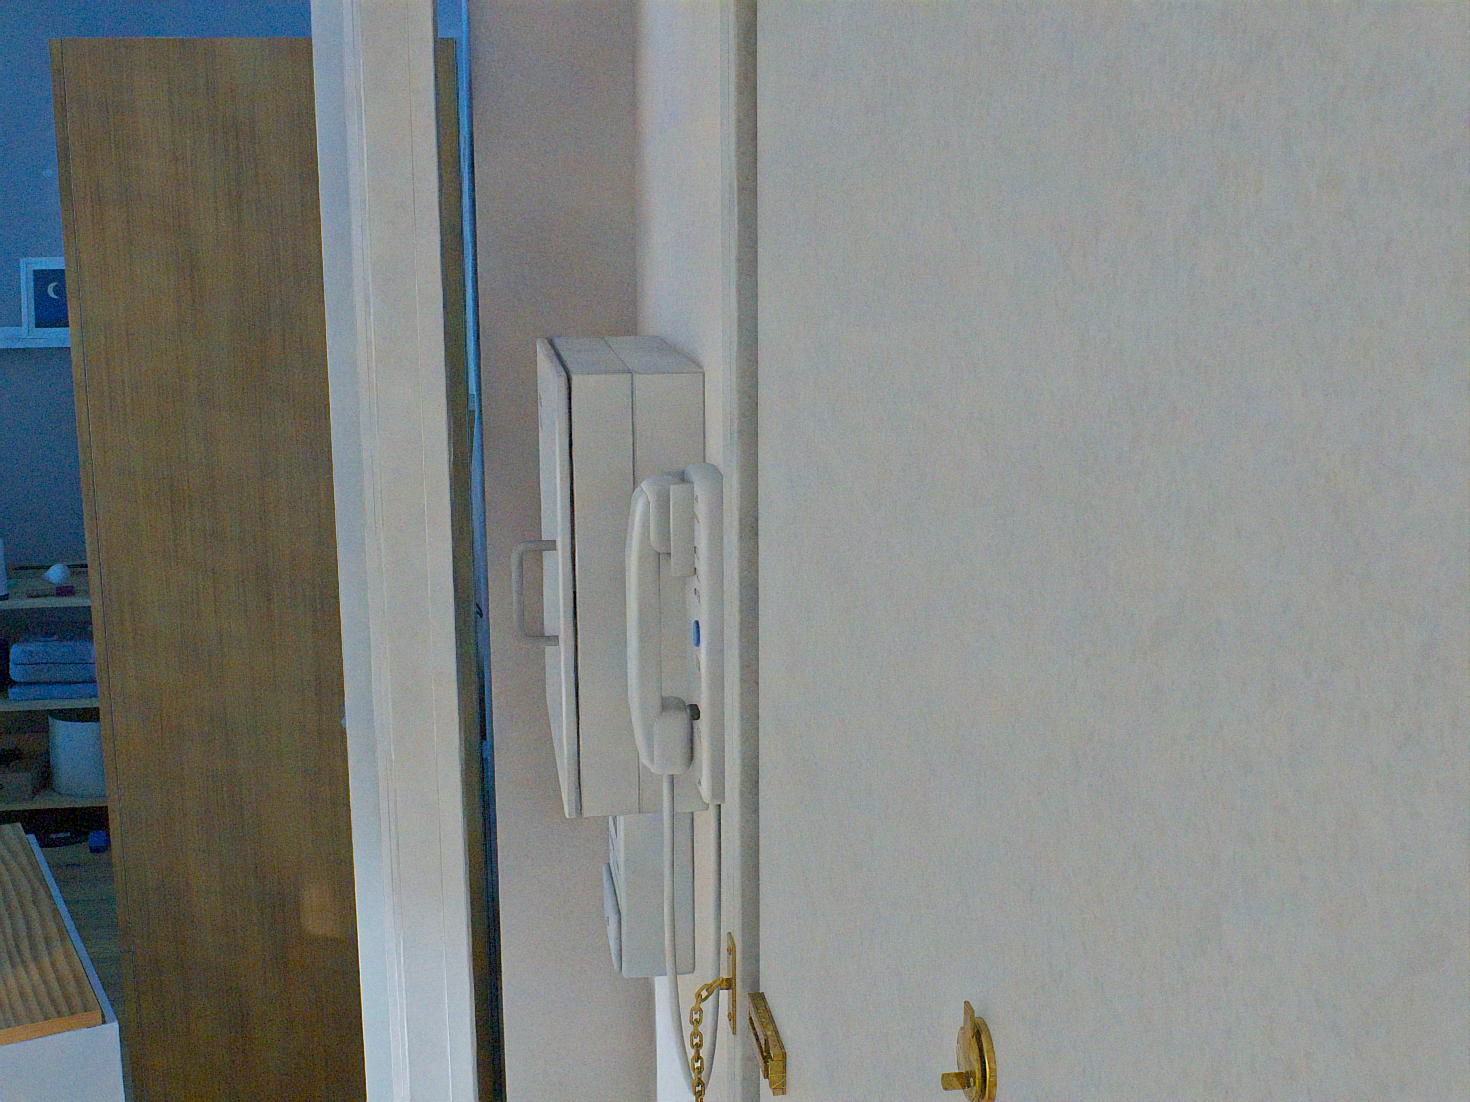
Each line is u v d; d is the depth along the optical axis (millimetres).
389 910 1716
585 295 1689
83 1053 2199
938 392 614
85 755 4888
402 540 1577
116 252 2666
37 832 4952
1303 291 342
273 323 2721
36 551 5270
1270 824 365
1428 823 303
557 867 1798
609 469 1226
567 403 1213
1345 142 323
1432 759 301
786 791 953
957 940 614
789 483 911
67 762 4902
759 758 1042
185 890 2877
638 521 1136
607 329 1699
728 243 1011
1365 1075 328
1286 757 357
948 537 608
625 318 1699
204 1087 2948
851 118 735
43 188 5072
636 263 1689
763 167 955
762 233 966
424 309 1537
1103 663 461
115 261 2668
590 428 1218
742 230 986
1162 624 420
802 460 873
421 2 1487
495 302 1678
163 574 2771
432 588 1586
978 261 560
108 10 5004
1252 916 375
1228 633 383
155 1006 2908
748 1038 1084
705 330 1213
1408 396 305
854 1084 799
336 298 1678
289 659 2828
